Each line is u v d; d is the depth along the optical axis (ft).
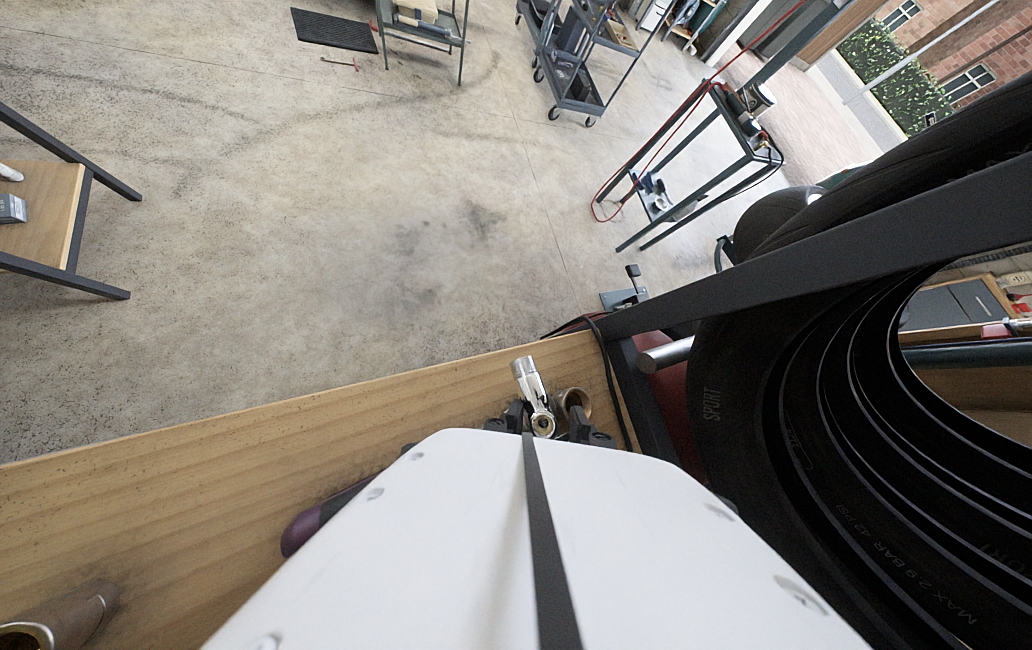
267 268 3.195
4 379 2.224
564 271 4.904
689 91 10.440
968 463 1.166
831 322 0.966
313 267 3.383
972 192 0.370
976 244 0.374
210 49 3.855
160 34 3.665
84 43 3.286
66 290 2.528
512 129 5.723
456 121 5.188
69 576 0.471
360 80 4.666
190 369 2.658
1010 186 0.346
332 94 4.358
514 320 4.181
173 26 3.770
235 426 0.613
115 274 2.691
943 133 0.466
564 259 5.004
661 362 1.011
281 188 3.565
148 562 0.507
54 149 2.291
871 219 0.455
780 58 3.445
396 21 4.567
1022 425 2.254
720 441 0.940
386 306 3.549
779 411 0.927
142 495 0.531
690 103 3.837
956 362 2.039
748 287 0.639
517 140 5.661
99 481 0.517
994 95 0.435
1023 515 0.964
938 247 0.401
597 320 1.196
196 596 0.514
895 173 0.505
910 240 0.423
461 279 4.085
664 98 9.299
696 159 8.582
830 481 0.992
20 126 2.088
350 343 3.249
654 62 10.112
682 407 1.808
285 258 3.302
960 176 0.450
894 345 1.522
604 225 5.767
